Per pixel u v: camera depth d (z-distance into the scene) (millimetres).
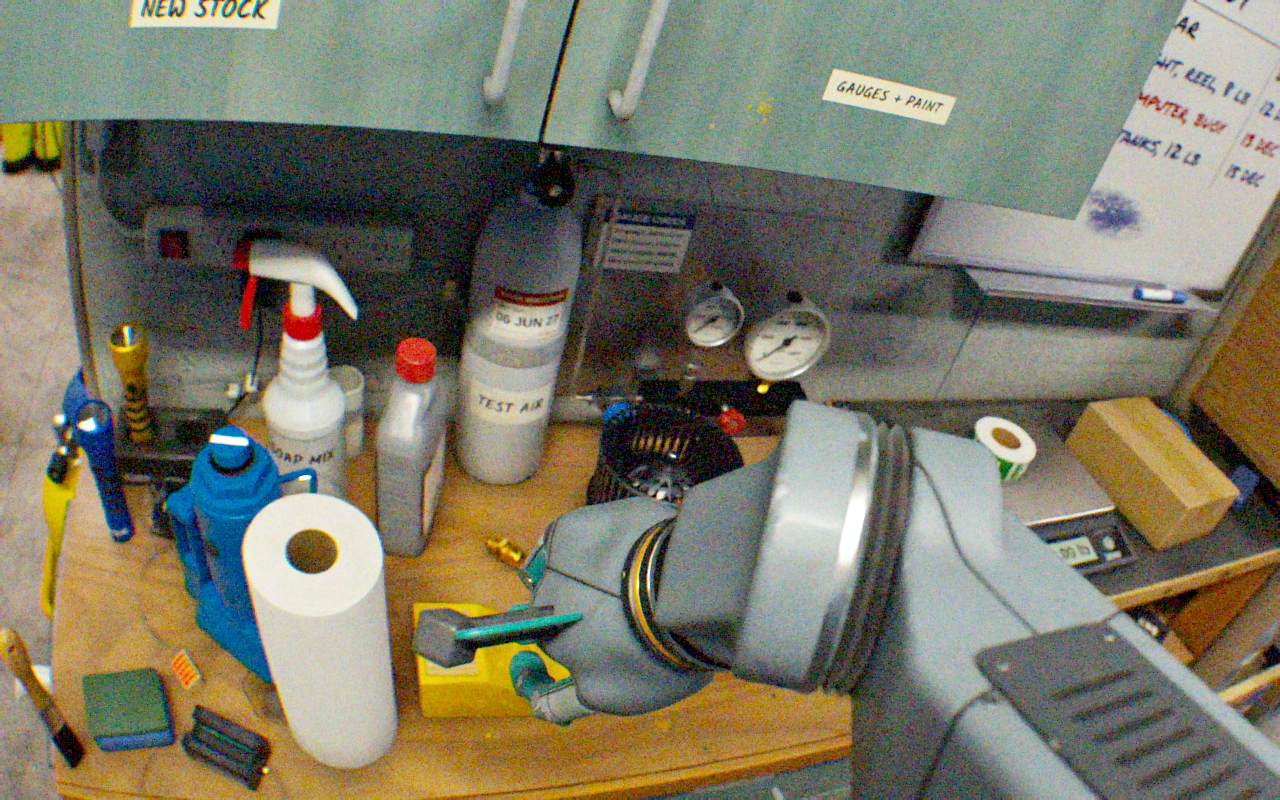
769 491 241
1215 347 1627
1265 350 1534
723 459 919
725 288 953
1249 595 1473
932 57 628
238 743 513
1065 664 184
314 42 404
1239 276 1576
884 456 235
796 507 215
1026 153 732
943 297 1237
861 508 219
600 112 534
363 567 509
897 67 620
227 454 513
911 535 219
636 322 1009
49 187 1911
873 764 188
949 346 1309
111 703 439
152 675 490
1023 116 705
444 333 892
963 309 1272
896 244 1134
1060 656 187
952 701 168
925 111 657
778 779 888
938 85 647
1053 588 215
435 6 434
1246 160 1348
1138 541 1251
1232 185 1371
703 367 1103
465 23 451
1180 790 152
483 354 820
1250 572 1475
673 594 263
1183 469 1283
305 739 543
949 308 1257
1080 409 1512
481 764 643
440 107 475
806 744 812
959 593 203
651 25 474
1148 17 695
